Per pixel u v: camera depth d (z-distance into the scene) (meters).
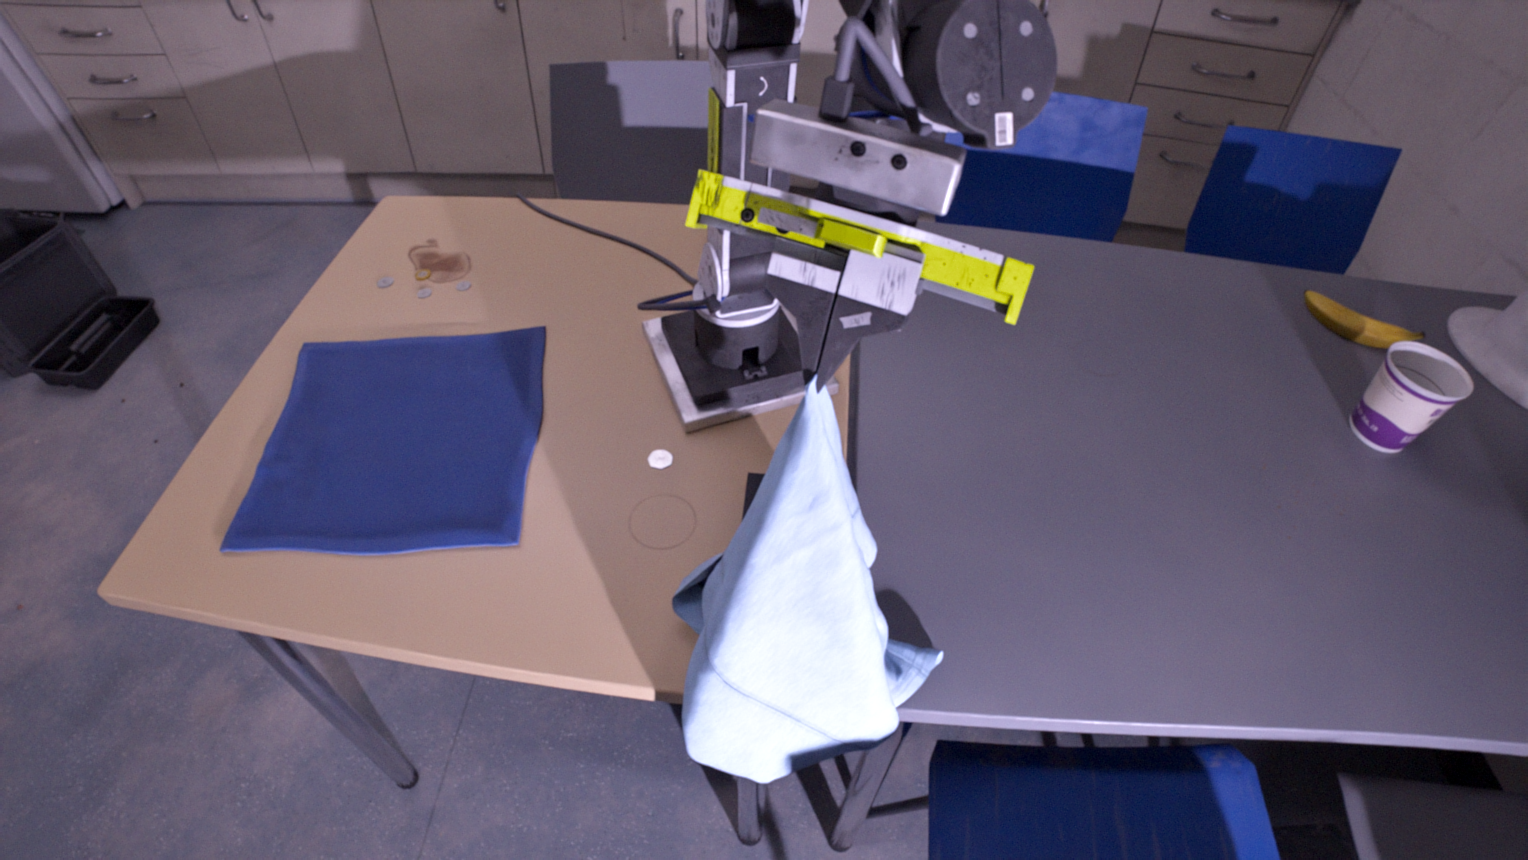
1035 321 0.975
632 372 0.900
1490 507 0.777
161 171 2.426
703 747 0.605
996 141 0.324
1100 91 1.945
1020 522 0.763
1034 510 0.774
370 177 2.467
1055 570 0.726
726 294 0.781
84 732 1.281
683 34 1.973
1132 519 0.766
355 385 0.877
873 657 0.561
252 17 1.998
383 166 2.358
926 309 0.985
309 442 0.816
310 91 2.169
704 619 0.642
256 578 0.701
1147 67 1.874
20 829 1.164
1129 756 0.879
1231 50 1.803
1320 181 1.307
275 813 1.209
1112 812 0.830
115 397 1.891
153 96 2.208
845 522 0.479
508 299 0.991
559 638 0.673
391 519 0.750
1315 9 1.696
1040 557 0.736
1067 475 0.805
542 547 0.737
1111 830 0.817
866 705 0.593
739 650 0.547
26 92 2.155
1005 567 0.728
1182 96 1.915
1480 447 0.840
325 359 0.908
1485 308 1.022
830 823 1.242
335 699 1.002
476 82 2.121
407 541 0.731
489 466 0.798
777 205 0.414
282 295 2.187
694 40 1.983
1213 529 0.757
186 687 1.354
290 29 2.020
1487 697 0.626
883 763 0.870
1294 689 0.636
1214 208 1.363
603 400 0.869
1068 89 1.955
